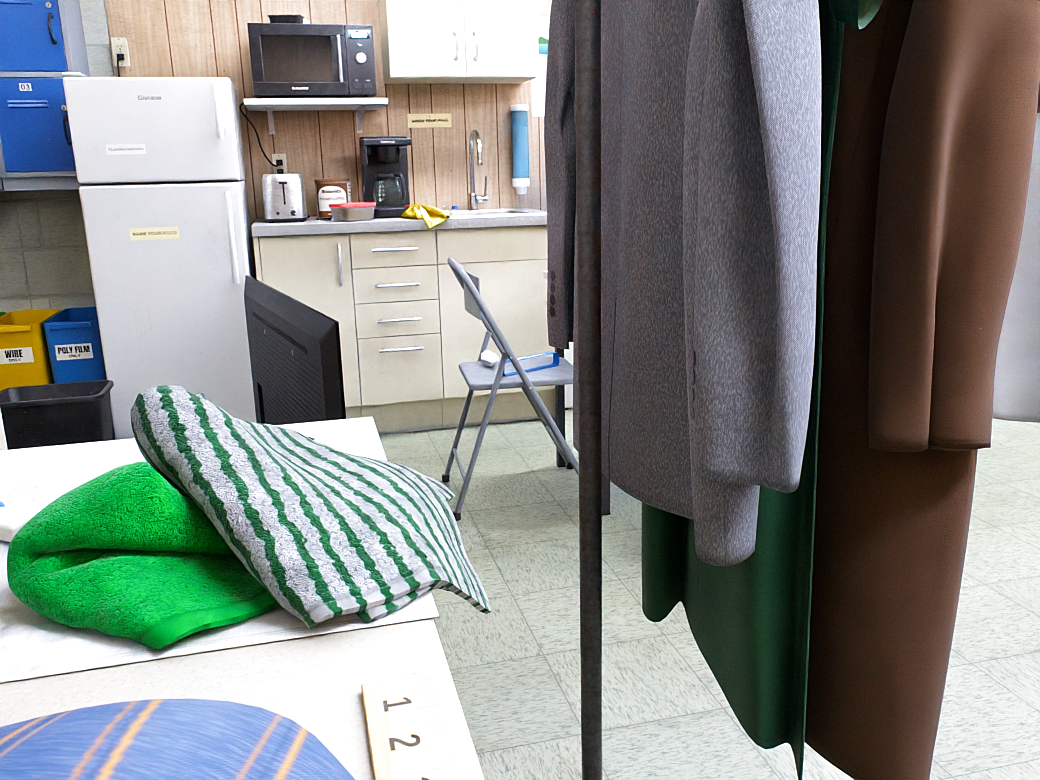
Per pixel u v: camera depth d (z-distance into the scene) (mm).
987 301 764
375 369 3652
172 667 397
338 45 3445
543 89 4112
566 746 1733
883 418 815
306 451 545
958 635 2099
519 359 2893
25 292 3770
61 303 3815
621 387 986
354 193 4011
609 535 2703
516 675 1976
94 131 3118
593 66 906
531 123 4137
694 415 791
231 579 456
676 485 943
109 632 414
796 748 962
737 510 814
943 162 736
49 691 382
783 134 675
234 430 485
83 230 3771
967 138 748
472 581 511
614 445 1022
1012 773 1633
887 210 793
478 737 1767
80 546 440
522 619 2218
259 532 434
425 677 375
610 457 1038
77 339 3461
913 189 758
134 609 414
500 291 3708
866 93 832
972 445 798
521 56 3764
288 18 3492
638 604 2278
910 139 756
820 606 945
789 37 665
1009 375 1210
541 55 4074
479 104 4058
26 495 612
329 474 513
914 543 855
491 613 2251
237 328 3392
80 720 268
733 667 1009
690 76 753
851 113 844
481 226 3584
